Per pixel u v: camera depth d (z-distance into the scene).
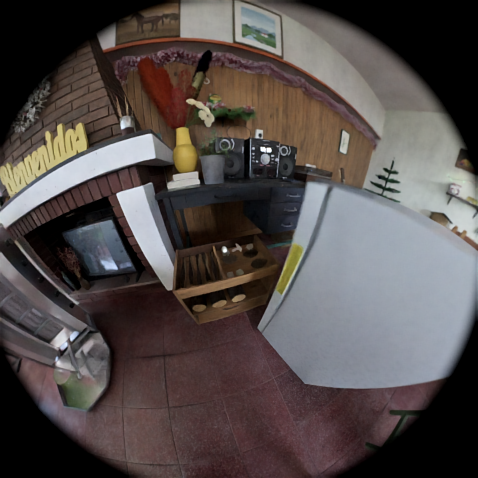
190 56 0.331
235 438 0.201
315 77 0.502
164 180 0.919
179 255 0.663
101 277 0.800
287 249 1.374
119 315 0.688
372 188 1.691
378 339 0.117
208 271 0.578
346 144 1.181
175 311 0.787
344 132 1.051
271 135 0.969
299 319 0.321
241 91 0.643
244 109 0.647
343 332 0.191
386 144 1.045
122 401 0.250
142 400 0.292
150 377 0.408
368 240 0.127
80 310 0.513
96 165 0.294
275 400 0.345
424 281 0.058
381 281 0.117
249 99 0.704
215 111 0.610
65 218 0.581
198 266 0.601
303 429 0.195
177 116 0.514
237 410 0.318
